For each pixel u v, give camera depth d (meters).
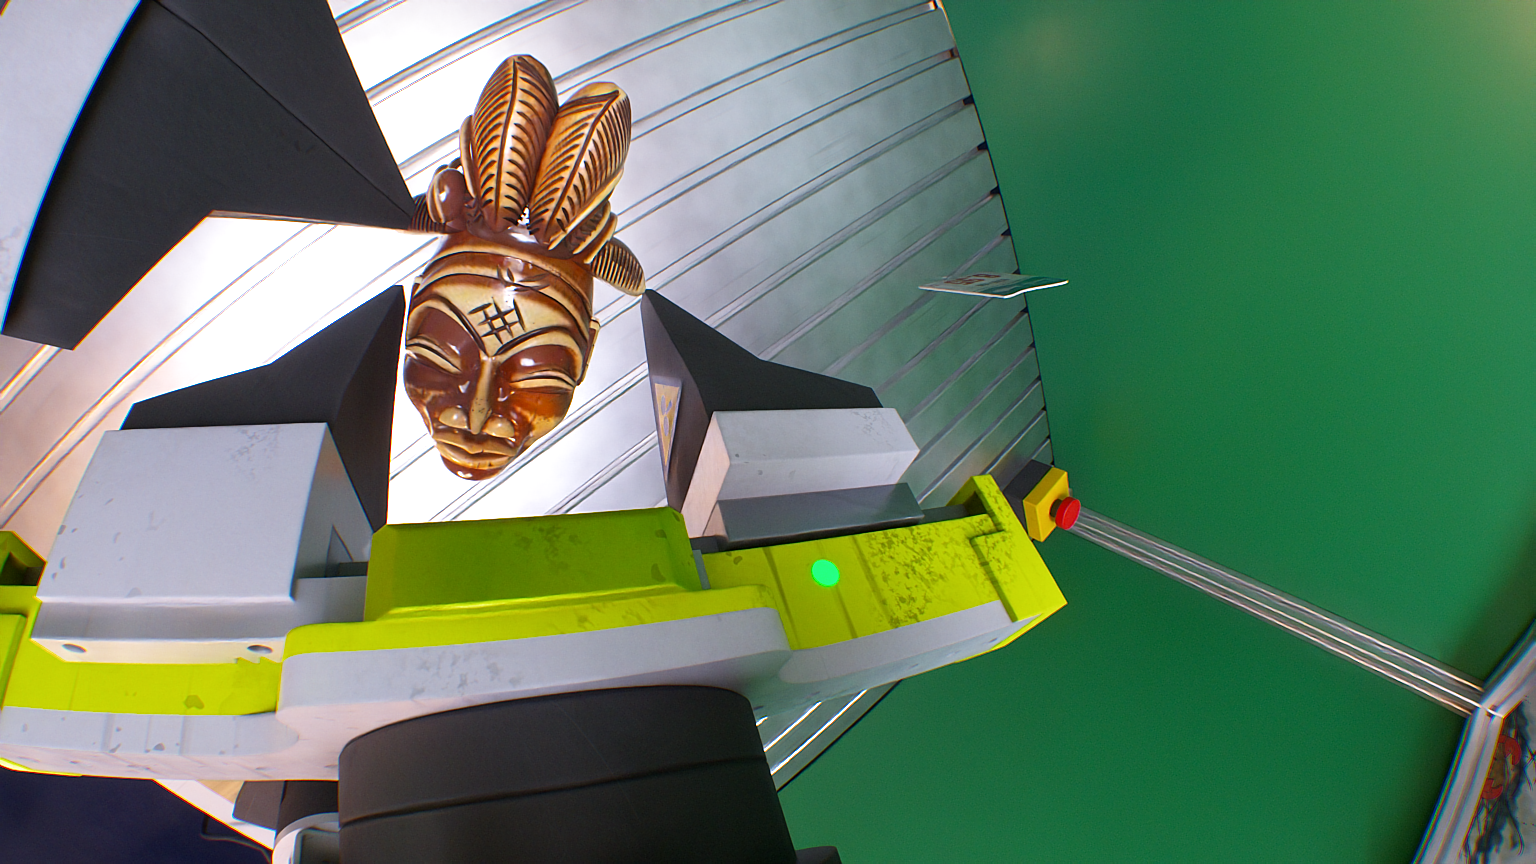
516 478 0.365
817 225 0.426
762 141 0.396
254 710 0.051
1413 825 0.250
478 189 0.101
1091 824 0.428
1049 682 0.568
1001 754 0.531
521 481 0.367
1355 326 0.290
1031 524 0.637
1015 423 0.630
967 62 0.446
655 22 0.322
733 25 0.347
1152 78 0.324
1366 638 0.375
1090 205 0.442
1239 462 0.448
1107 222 0.437
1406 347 0.260
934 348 0.527
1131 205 0.407
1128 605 0.588
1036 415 0.661
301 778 0.059
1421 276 0.230
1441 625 0.300
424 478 0.334
